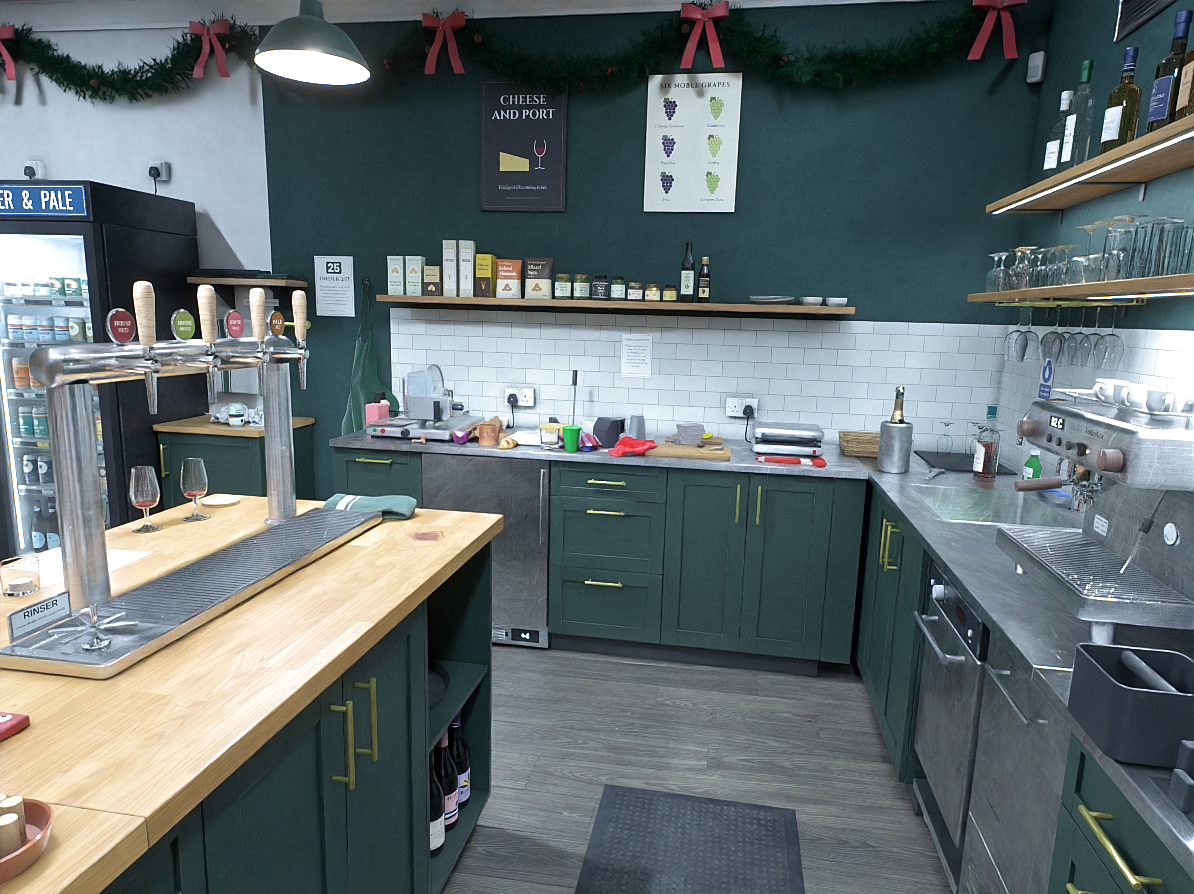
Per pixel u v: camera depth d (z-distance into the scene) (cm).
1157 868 100.1
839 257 346.6
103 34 388.9
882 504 283.1
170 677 114.0
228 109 384.4
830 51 320.0
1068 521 234.3
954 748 191.9
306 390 404.1
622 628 330.0
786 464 308.3
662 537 319.7
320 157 380.5
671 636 326.7
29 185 332.5
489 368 383.3
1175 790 94.5
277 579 153.3
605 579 327.4
